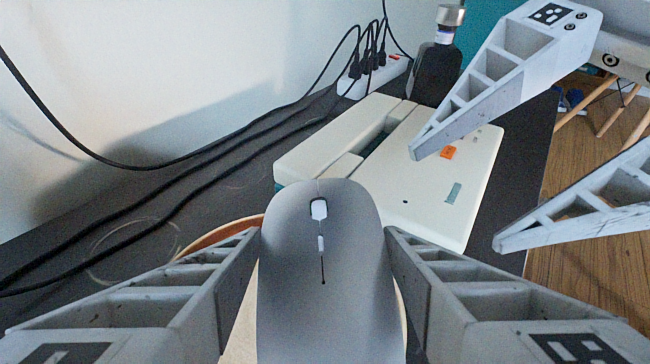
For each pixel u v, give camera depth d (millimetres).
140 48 349
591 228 105
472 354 61
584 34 140
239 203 346
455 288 80
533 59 138
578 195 106
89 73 318
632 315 833
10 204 308
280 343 112
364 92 593
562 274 927
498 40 162
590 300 862
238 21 441
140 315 80
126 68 345
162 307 79
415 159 154
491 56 155
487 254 309
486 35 1265
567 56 146
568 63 150
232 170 392
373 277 121
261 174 390
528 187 402
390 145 354
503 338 60
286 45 542
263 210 340
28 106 289
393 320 115
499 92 142
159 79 381
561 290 883
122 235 301
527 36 152
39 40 277
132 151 389
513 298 81
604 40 142
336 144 349
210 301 81
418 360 226
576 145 1572
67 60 299
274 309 118
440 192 291
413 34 1013
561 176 1342
